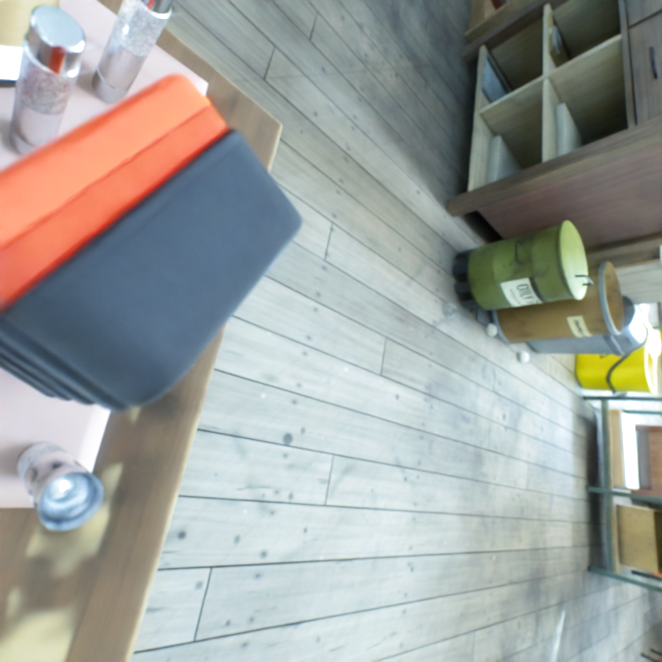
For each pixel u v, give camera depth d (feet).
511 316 6.320
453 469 5.204
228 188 0.373
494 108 5.990
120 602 0.721
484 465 5.794
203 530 2.834
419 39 5.911
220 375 3.063
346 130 4.472
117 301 0.294
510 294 5.300
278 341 3.481
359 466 3.999
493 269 5.315
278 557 3.233
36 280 0.271
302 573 3.376
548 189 5.223
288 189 3.767
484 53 6.579
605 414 9.103
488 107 6.017
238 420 3.125
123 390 0.315
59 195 0.279
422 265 5.251
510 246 5.248
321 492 3.623
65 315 0.277
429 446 4.887
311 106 4.119
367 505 4.015
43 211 0.271
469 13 7.377
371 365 4.306
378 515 4.112
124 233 0.303
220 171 0.368
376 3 5.208
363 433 4.097
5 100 0.682
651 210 5.255
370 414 4.204
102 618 0.699
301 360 3.637
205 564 2.816
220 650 2.819
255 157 0.407
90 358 0.295
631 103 4.403
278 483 3.315
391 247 4.813
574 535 8.048
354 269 4.293
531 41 6.534
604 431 9.003
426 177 5.587
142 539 0.758
